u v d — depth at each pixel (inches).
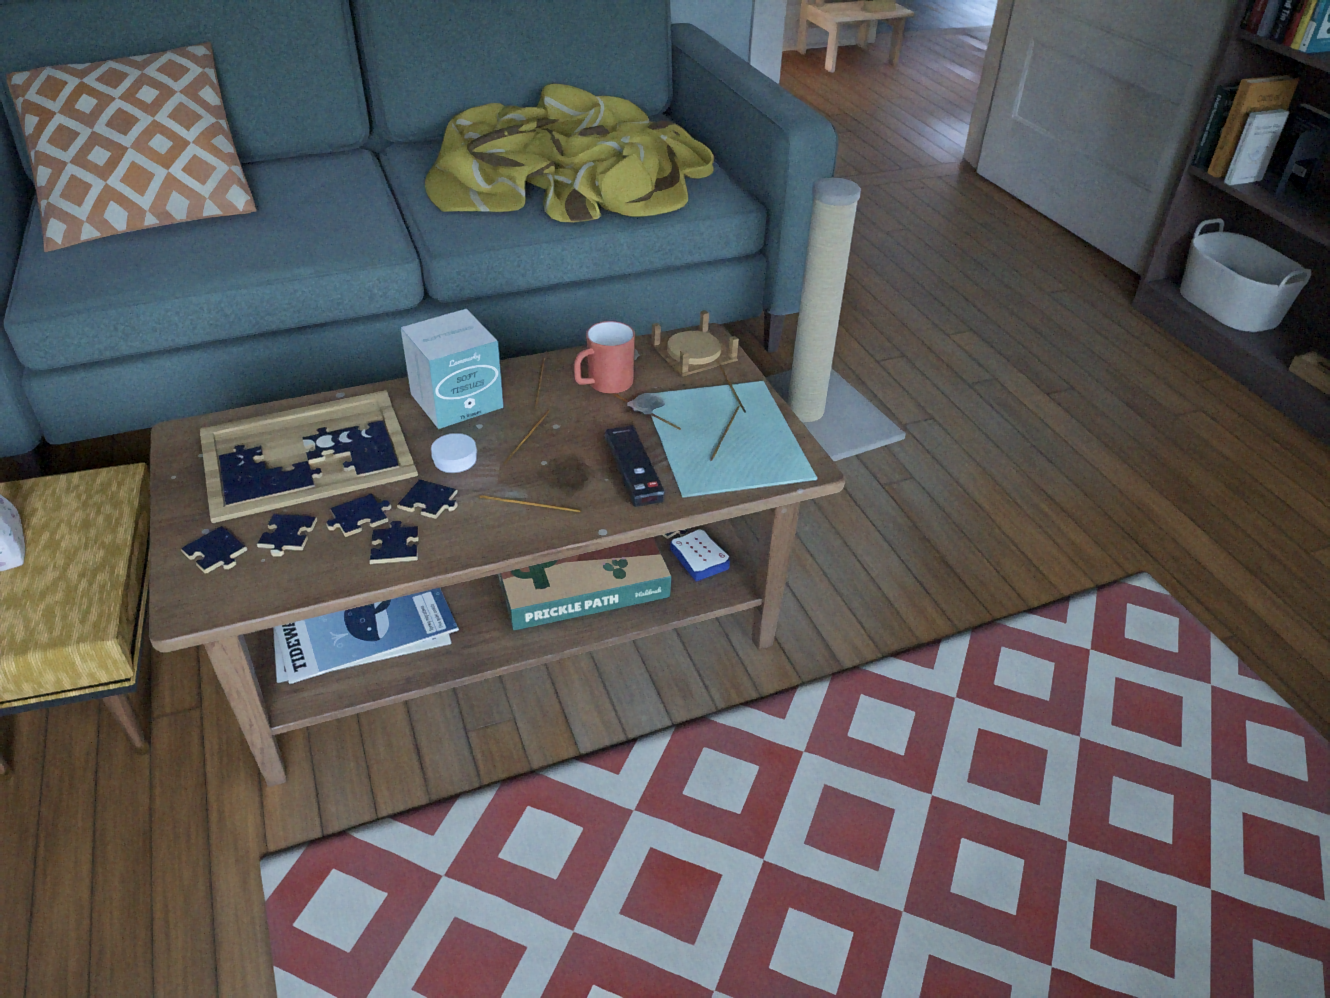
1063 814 61.81
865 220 126.81
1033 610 75.16
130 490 65.06
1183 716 67.80
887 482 86.69
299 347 81.40
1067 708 68.15
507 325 87.19
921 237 123.55
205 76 83.91
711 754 64.68
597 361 65.25
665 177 89.39
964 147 147.08
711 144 98.93
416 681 62.38
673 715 67.23
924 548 80.40
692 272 90.88
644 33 98.82
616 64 99.23
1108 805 62.35
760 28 114.83
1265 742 66.24
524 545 55.41
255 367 81.07
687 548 70.99
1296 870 59.05
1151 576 78.26
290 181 89.76
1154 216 112.68
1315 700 69.31
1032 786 63.33
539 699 67.96
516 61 96.07
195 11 84.53
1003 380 99.44
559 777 63.07
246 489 57.83
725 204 88.62
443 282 81.92
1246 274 106.56
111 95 80.16
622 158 84.07
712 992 53.05
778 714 67.25
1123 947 55.32
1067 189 123.92
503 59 95.65
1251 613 75.68
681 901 56.96
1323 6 84.03
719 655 71.34
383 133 95.63
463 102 96.10
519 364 69.26
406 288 80.96
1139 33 108.97
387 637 64.61
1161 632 73.72
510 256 82.55
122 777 62.29
